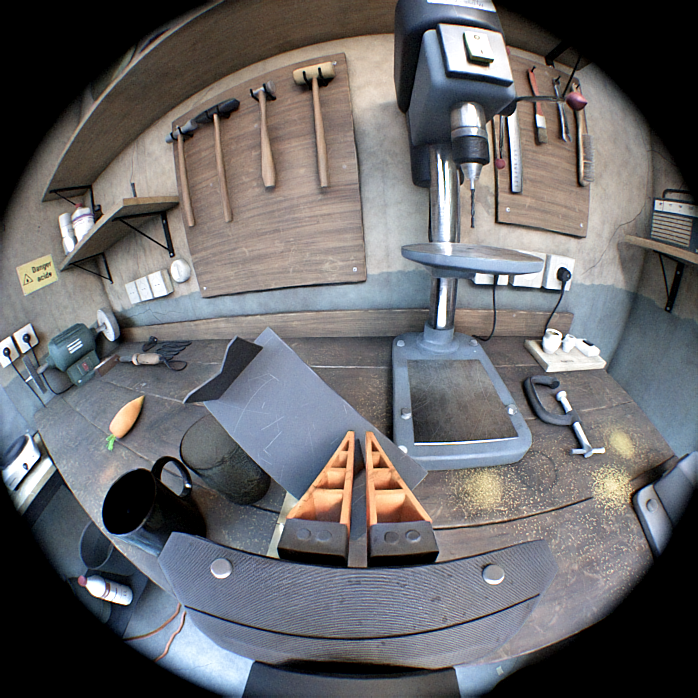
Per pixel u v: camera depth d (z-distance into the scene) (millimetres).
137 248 528
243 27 119
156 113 268
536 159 277
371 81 266
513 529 150
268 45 188
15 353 218
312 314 547
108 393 407
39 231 257
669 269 202
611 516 104
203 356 548
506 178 321
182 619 318
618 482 131
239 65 228
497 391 296
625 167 192
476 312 480
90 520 350
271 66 247
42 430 236
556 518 139
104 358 624
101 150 261
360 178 393
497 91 97
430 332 408
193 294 594
